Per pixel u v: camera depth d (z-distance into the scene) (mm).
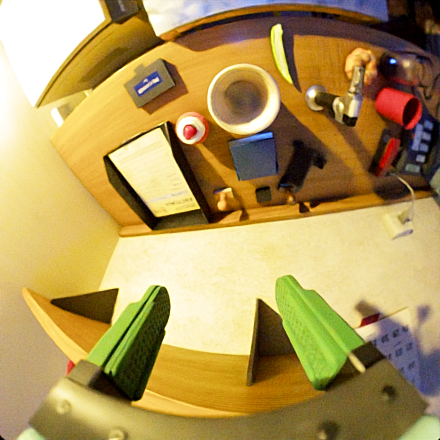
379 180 373
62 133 302
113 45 200
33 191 275
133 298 441
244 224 527
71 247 413
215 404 62
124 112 293
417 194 328
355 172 373
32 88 139
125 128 326
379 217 380
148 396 63
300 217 482
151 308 70
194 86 259
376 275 281
